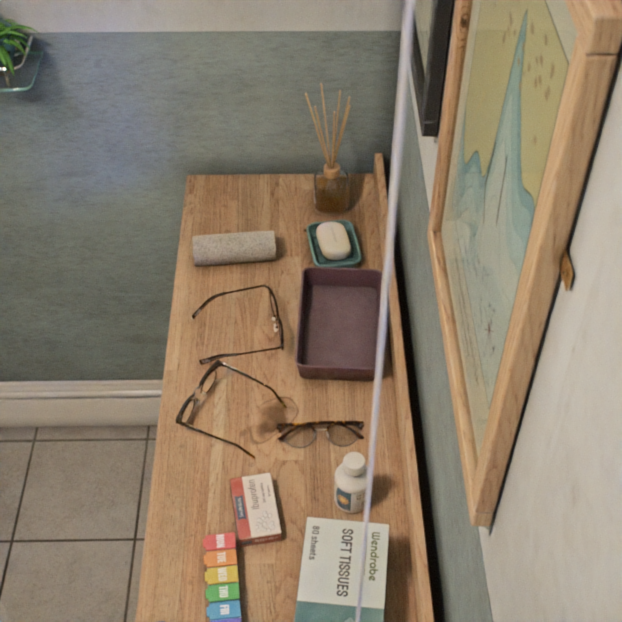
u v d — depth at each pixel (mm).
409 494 1363
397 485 1431
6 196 2001
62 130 1880
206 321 1658
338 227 1770
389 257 357
